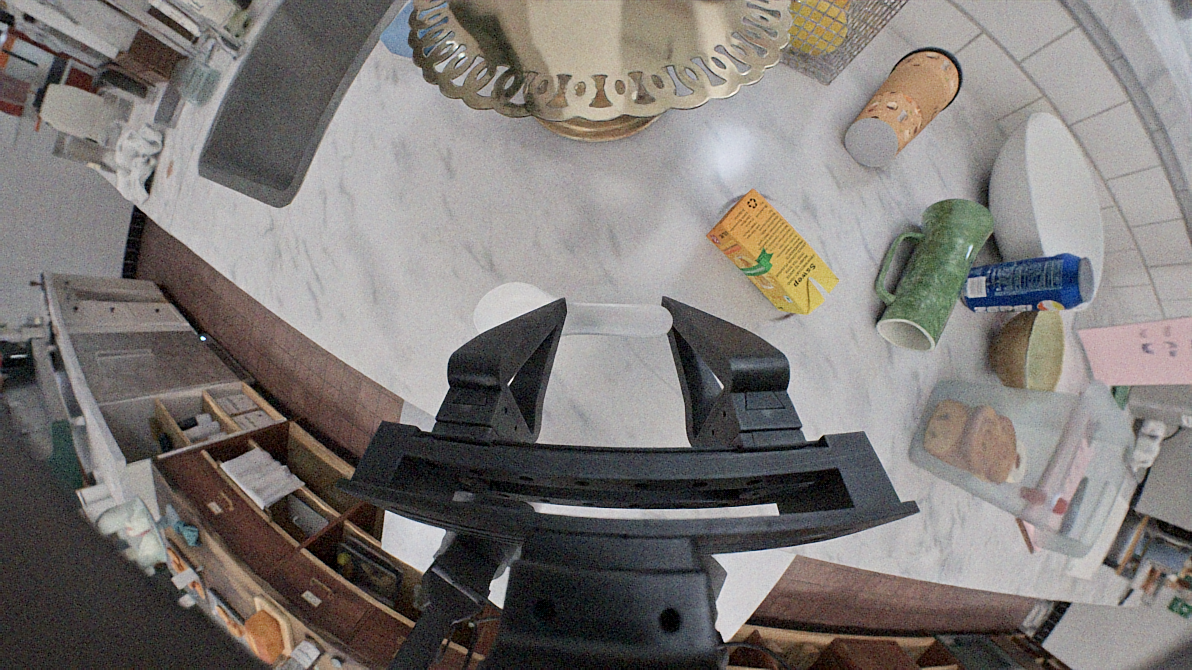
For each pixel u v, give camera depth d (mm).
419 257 248
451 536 375
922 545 229
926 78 131
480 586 322
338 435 1298
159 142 268
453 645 665
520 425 95
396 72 236
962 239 150
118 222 1161
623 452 67
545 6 119
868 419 227
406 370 257
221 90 257
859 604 1158
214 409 963
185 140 271
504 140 235
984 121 178
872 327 221
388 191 246
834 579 1159
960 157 190
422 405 258
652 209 231
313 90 387
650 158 227
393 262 250
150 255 1419
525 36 121
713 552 65
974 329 207
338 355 263
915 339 195
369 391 1259
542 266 241
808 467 53
